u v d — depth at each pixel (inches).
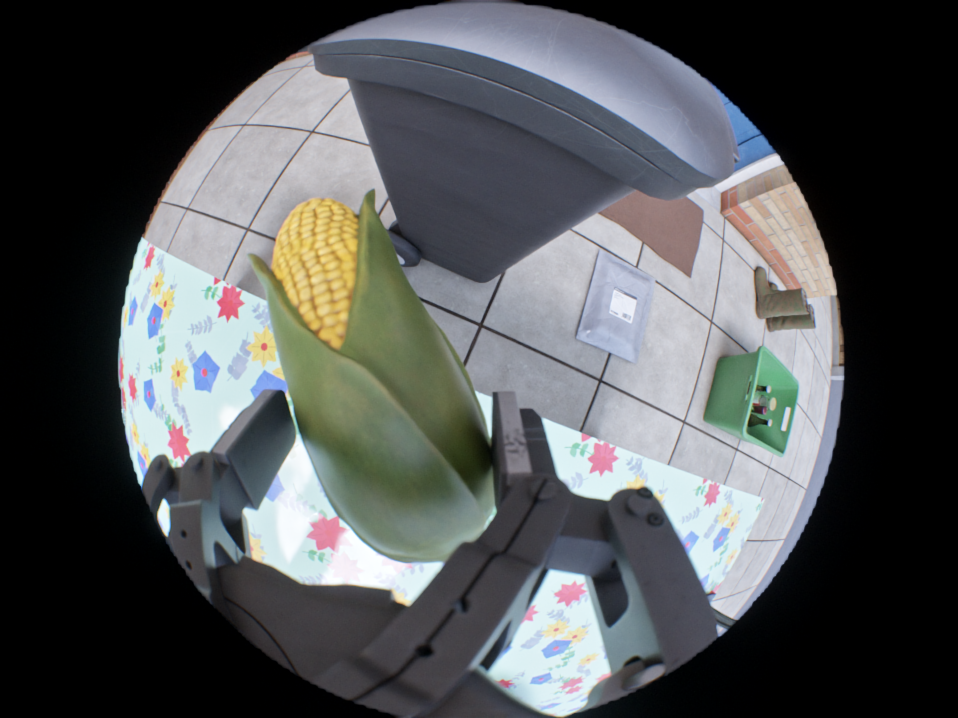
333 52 6.78
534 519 2.30
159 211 32.38
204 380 11.71
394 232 34.16
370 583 12.90
